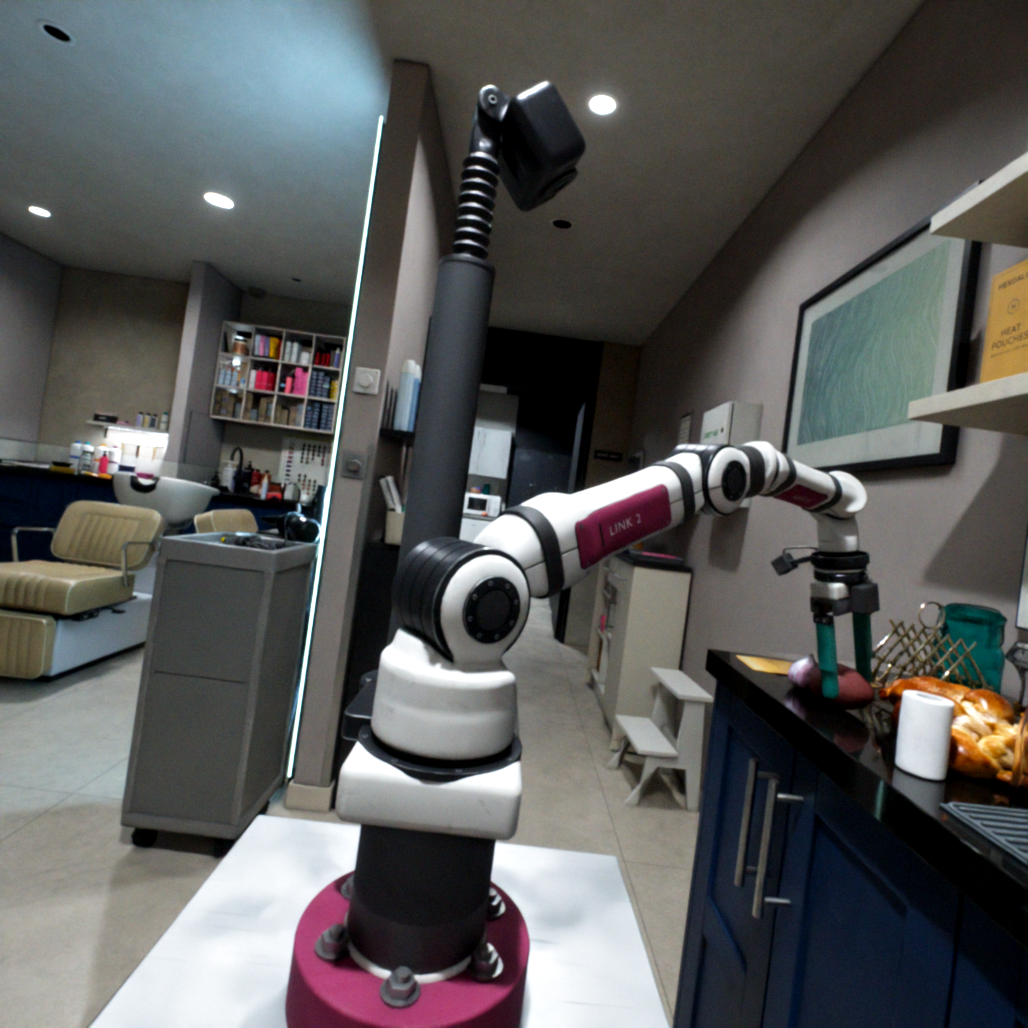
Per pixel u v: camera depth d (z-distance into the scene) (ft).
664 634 9.490
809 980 2.286
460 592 1.317
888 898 1.923
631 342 16.558
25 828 5.695
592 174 8.620
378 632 6.791
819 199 6.817
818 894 2.303
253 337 15.748
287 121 8.325
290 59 7.070
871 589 2.487
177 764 5.522
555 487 25.255
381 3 6.071
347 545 6.735
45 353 16.306
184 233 12.965
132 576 10.313
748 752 3.068
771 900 2.443
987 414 3.209
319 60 7.021
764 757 2.842
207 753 5.529
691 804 7.830
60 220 13.181
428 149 7.424
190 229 12.694
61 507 14.483
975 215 3.340
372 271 6.791
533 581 1.479
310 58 7.008
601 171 8.514
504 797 1.274
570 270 12.164
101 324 16.521
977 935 1.550
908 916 1.797
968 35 4.609
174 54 7.256
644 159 8.096
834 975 2.141
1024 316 3.104
